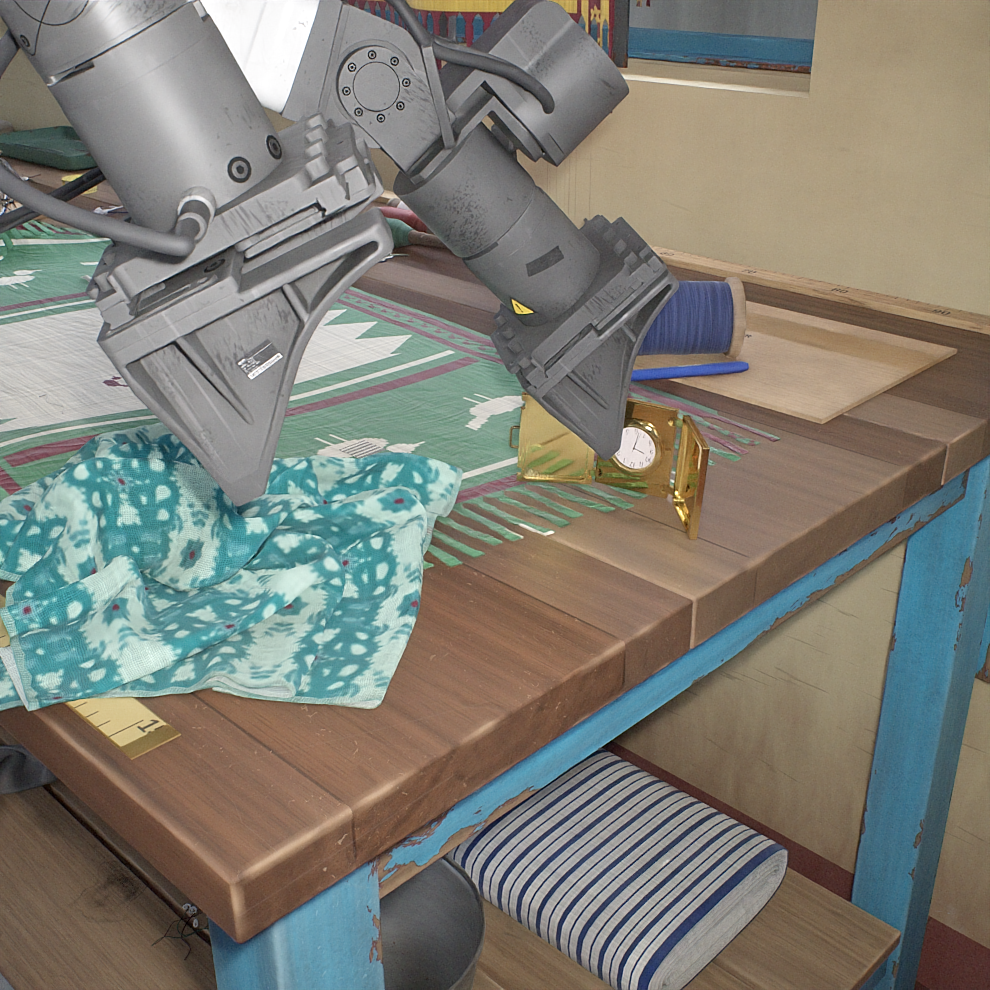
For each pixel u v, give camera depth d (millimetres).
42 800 1383
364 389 901
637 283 648
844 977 1147
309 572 602
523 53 593
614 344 679
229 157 387
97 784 509
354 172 403
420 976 1107
